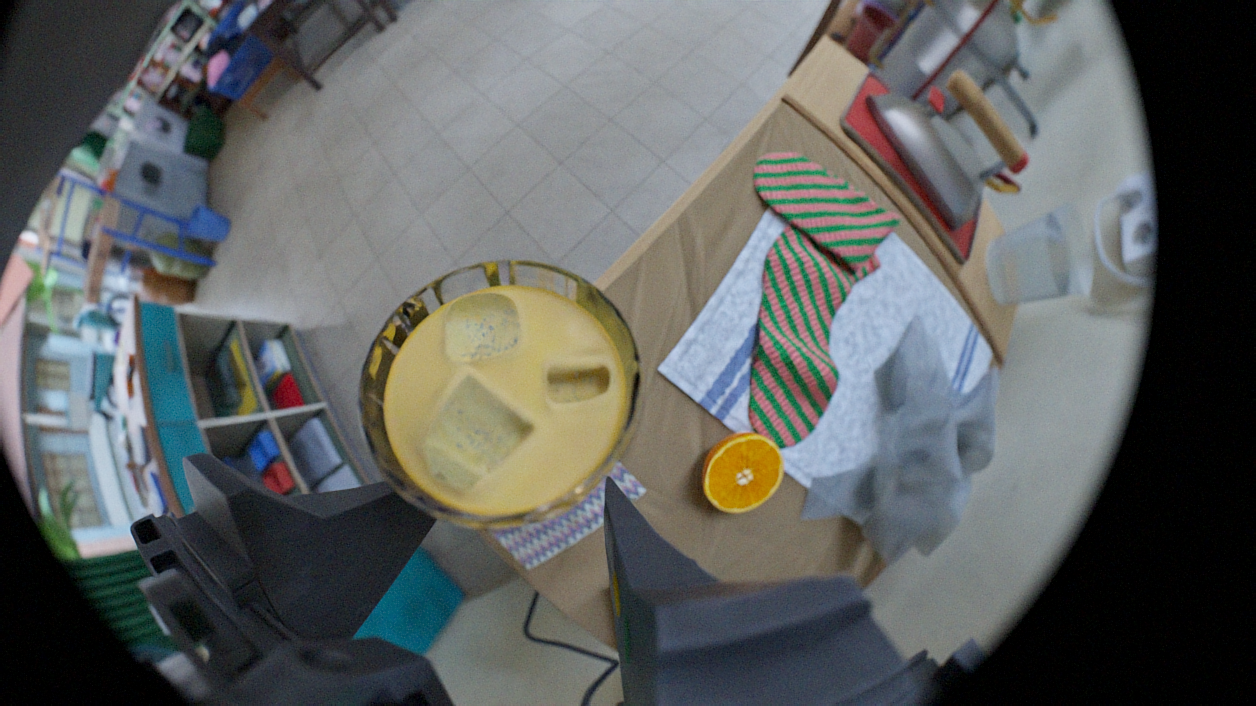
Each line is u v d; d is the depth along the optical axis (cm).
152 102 138.4
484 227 122.9
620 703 7.6
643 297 27.2
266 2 111.4
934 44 36.3
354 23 197.9
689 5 140.8
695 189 30.4
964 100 15.3
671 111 123.5
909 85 49.0
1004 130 12.1
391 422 5.8
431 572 74.9
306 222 143.8
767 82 120.2
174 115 167.5
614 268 29.6
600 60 137.6
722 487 18.8
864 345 21.5
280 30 217.4
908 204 25.0
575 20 149.0
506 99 139.8
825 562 15.6
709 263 27.0
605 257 111.4
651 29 139.0
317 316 126.2
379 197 137.4
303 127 169.4
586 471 5.2
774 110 30.2
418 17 178.0
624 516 6.0
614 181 118.9
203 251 151.1
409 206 132.5
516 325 7.6
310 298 129.7
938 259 22.1
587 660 28.5
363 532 5.2
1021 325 14.8
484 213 124.6
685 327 25.9
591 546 21.3
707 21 135.7
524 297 8.7
